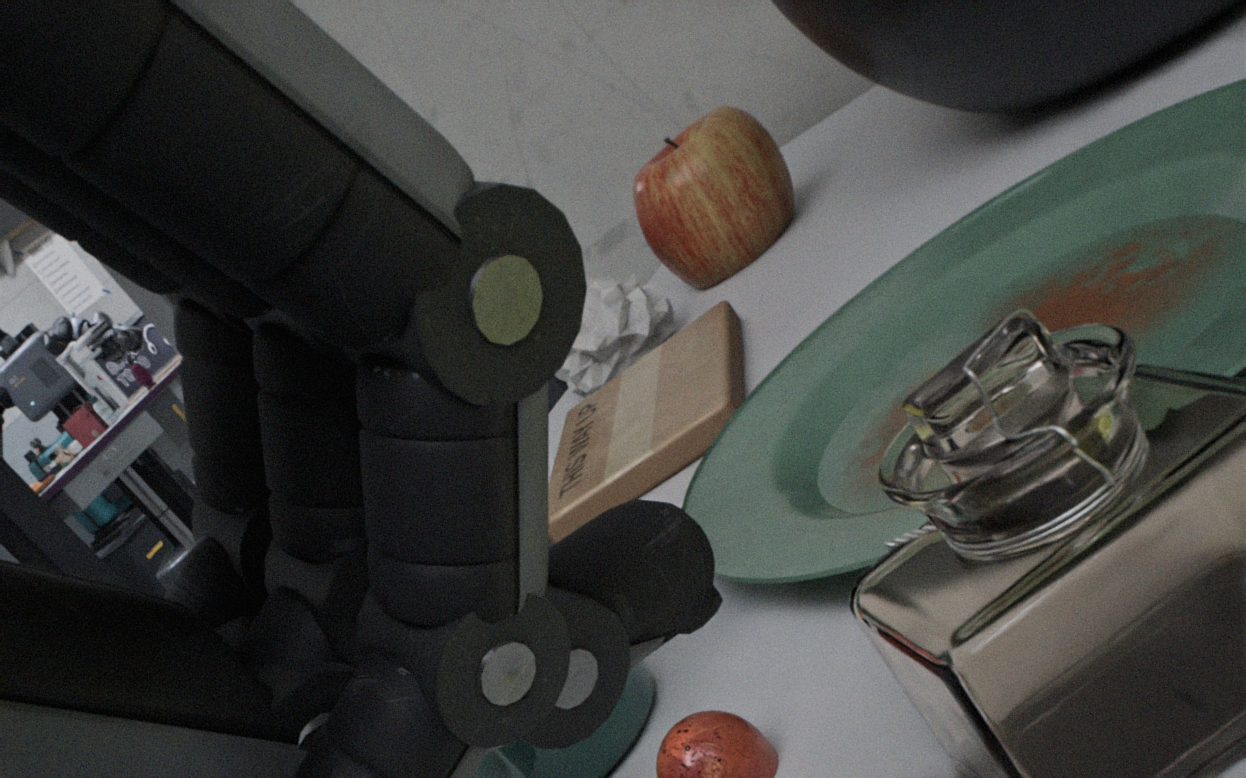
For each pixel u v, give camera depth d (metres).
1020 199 0.398
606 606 0.156
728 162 0.602
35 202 0.129
